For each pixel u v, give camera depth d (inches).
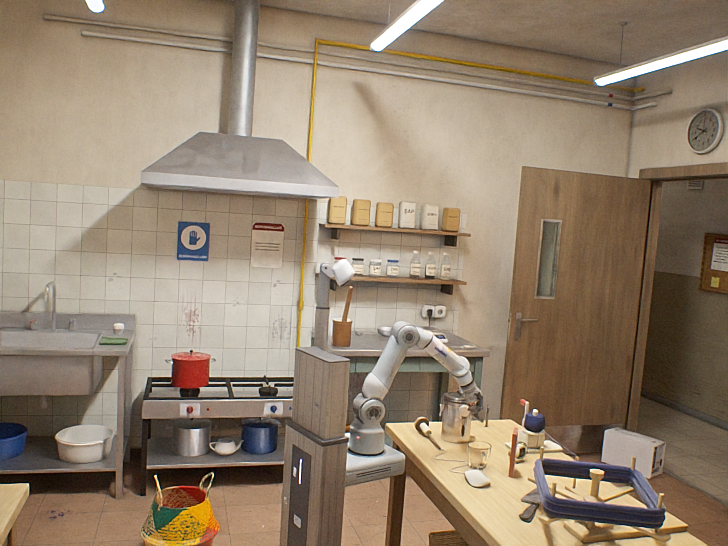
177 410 140.45
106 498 138.15
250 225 163.84
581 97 186.90
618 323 185.63
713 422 226.46
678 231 247.79
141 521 129.19
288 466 87.35
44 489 139.84
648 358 261.17
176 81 155.17
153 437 158.46
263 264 165.67
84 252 153.31
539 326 178.20
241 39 150.19
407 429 105.97
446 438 101.14
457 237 180.31
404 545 127.37
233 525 130.67
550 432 182.91
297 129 164.68
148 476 151.52
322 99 165.67
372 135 170.41
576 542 70.00
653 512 64.80
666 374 250.82
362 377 176.72
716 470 180.19
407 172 174.23
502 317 187.05
